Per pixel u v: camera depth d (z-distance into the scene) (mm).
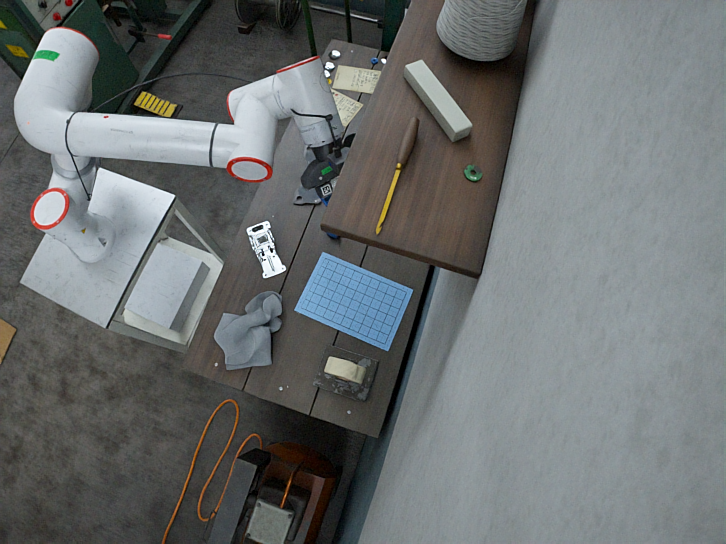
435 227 537
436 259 524
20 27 1389
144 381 1777
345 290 1105
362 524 847
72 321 1849
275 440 1720
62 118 605
